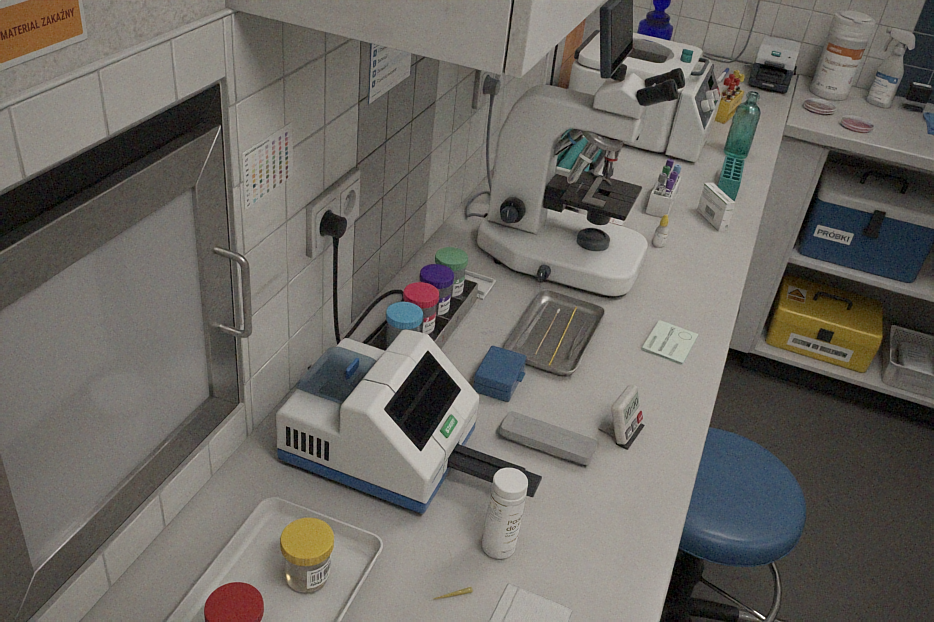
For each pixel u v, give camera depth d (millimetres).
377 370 1170
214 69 919
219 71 928
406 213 1589
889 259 2660
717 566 2307
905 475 2673
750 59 2881
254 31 966
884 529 2480
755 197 2071
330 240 1289
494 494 1069
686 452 1328
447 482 1225
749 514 1759
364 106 1288
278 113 1066
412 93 1446
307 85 1112
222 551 1060
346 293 1436
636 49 2338
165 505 1092
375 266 1522
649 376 1470
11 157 701
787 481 1850
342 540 1121
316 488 1190
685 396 1437
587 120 1540
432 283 1453
